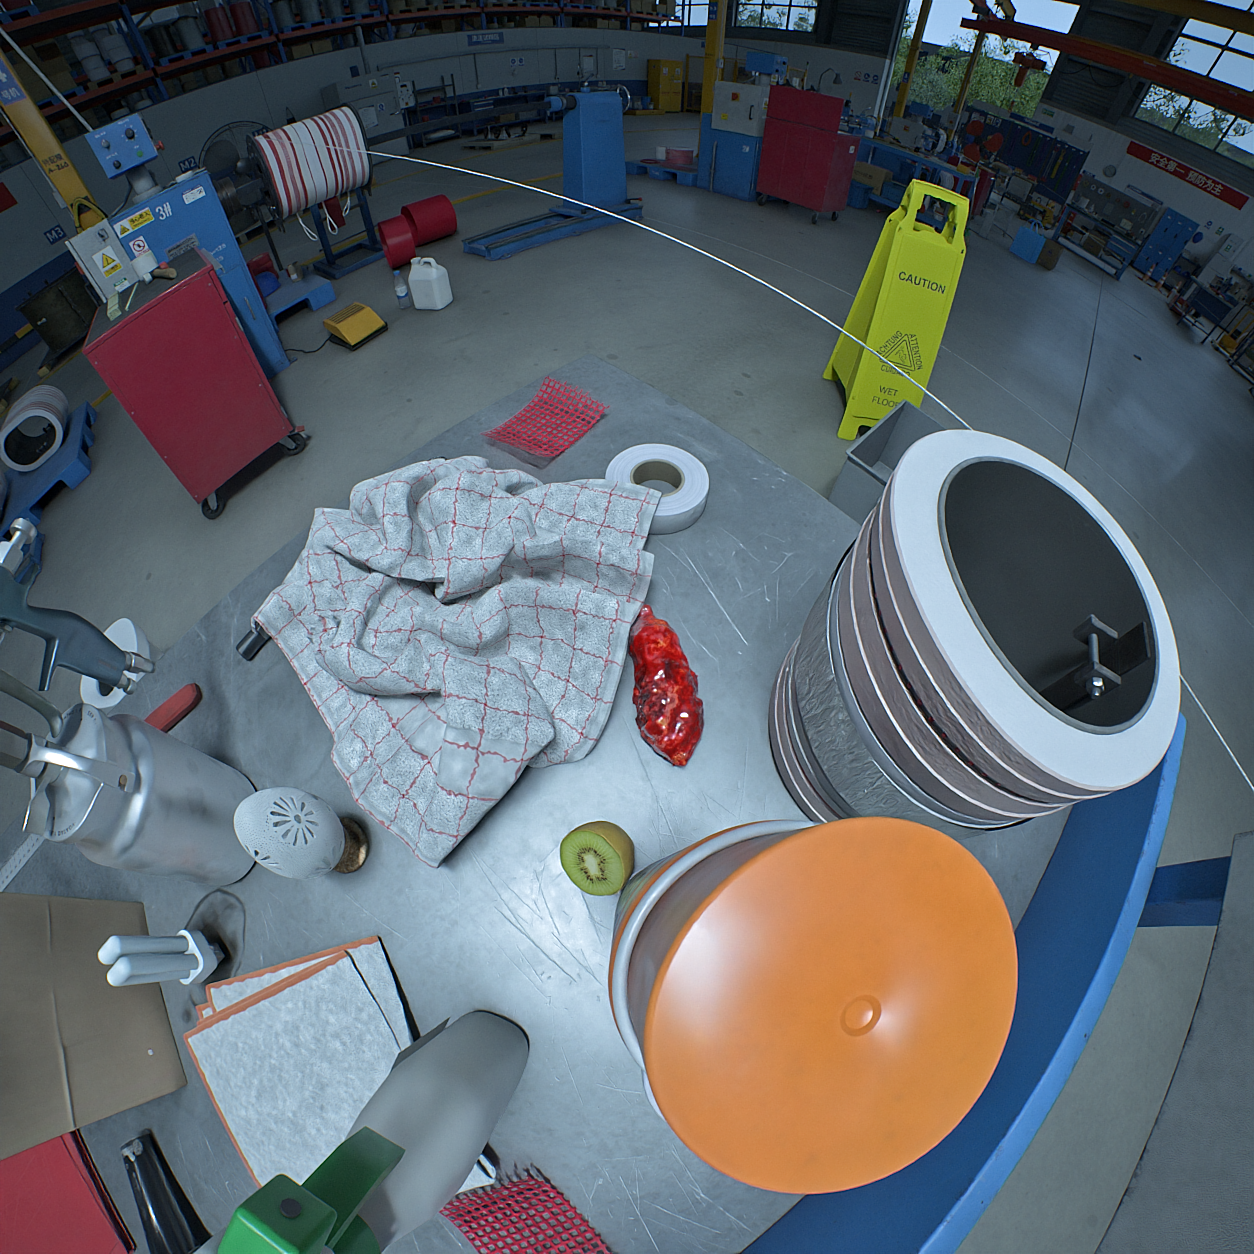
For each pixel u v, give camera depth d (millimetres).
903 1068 52
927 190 905
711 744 330
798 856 71
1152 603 153
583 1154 194
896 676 171
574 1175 185
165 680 344
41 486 1570
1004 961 58
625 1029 90
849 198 3577
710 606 380
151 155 859
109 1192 122
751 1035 58
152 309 830
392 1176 87
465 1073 151
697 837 301
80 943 170
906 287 1150
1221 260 4650
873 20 6749
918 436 1368
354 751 302
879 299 1214
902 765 185
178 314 905
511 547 349
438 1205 95
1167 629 146
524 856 294
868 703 194
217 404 1206
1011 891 264
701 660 359
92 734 167
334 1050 212
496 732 271
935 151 3535
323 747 324
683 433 472
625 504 390
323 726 332
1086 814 263
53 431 1777
